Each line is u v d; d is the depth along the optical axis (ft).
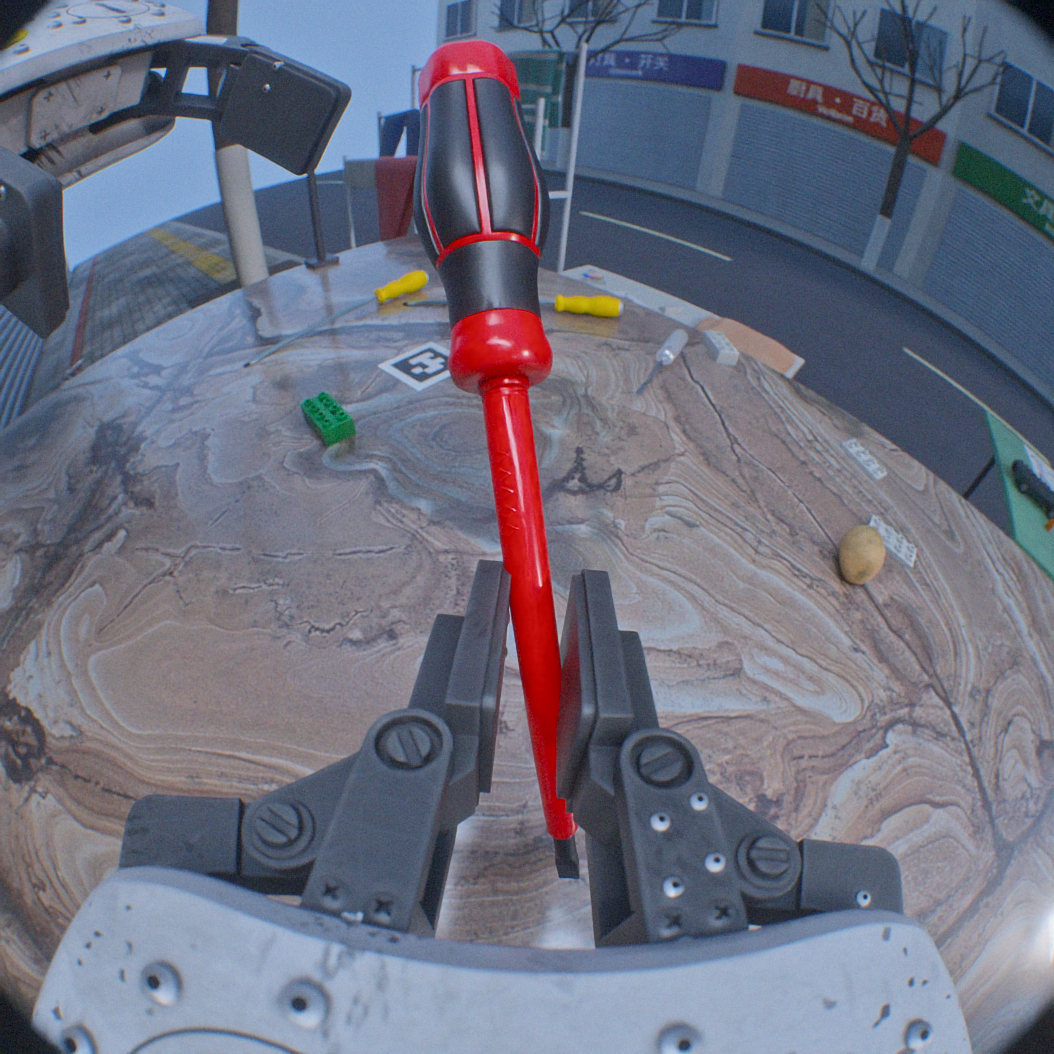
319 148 0.290
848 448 1.477
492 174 0.249
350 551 1.044
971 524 1.304
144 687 0.736
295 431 1.331
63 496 1.071
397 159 3.698
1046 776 0.589
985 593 1.067
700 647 0.938
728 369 1.801
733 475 1.327
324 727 0.764
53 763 0.539
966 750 0.716
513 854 0.645
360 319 1.895
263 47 0.199
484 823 0.680
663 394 1.596
